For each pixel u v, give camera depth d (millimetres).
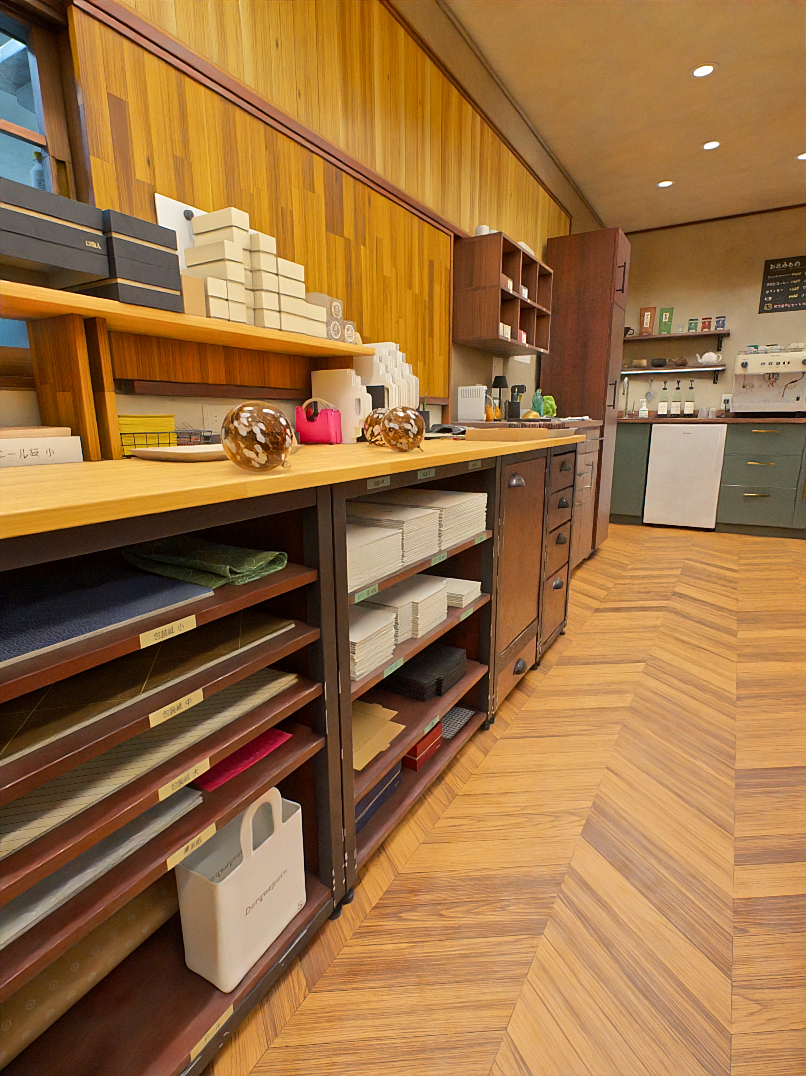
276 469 836
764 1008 879
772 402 4268
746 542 4085
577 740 1607
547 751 1555
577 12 2195
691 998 894
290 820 919
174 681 714
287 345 1390
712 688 1908
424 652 1573
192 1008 812
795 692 1877
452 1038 839
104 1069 737
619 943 988
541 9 2177
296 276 1316
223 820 762
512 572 1699
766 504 4196
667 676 1997
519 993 904
